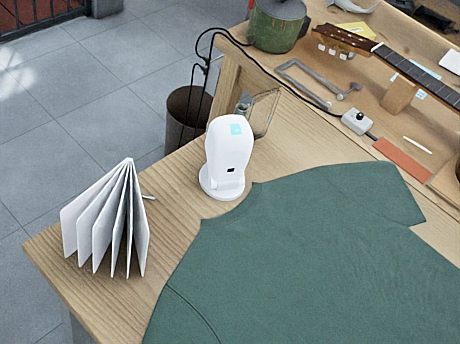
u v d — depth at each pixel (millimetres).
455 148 1259
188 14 2899
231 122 953
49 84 2336
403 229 1055
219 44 1392
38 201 1924
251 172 1087
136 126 2264
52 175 2012
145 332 821
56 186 1982
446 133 1290
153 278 887
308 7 1565
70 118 2224
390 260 998
